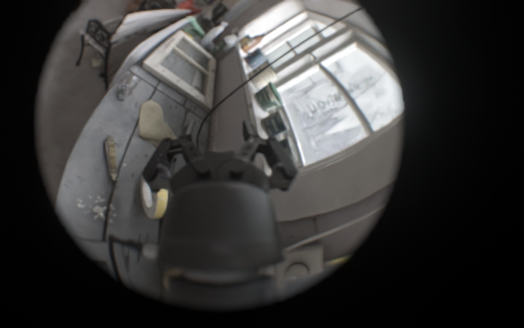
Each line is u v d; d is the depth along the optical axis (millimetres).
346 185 133
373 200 86
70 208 105
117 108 285
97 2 849
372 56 263
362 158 128
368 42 259
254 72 547
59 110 476
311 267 86
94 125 221
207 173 94
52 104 423
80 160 168
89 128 208
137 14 503
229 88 608
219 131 502
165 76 435
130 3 1216
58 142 428
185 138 141
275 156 118
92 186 169
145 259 162
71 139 525
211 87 648
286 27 828
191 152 114
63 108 510
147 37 1537
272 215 56
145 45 411
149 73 418
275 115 383
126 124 293
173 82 457
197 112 534
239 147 389
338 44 414
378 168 95
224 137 463
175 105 458
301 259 107
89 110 705
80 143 180
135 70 373
